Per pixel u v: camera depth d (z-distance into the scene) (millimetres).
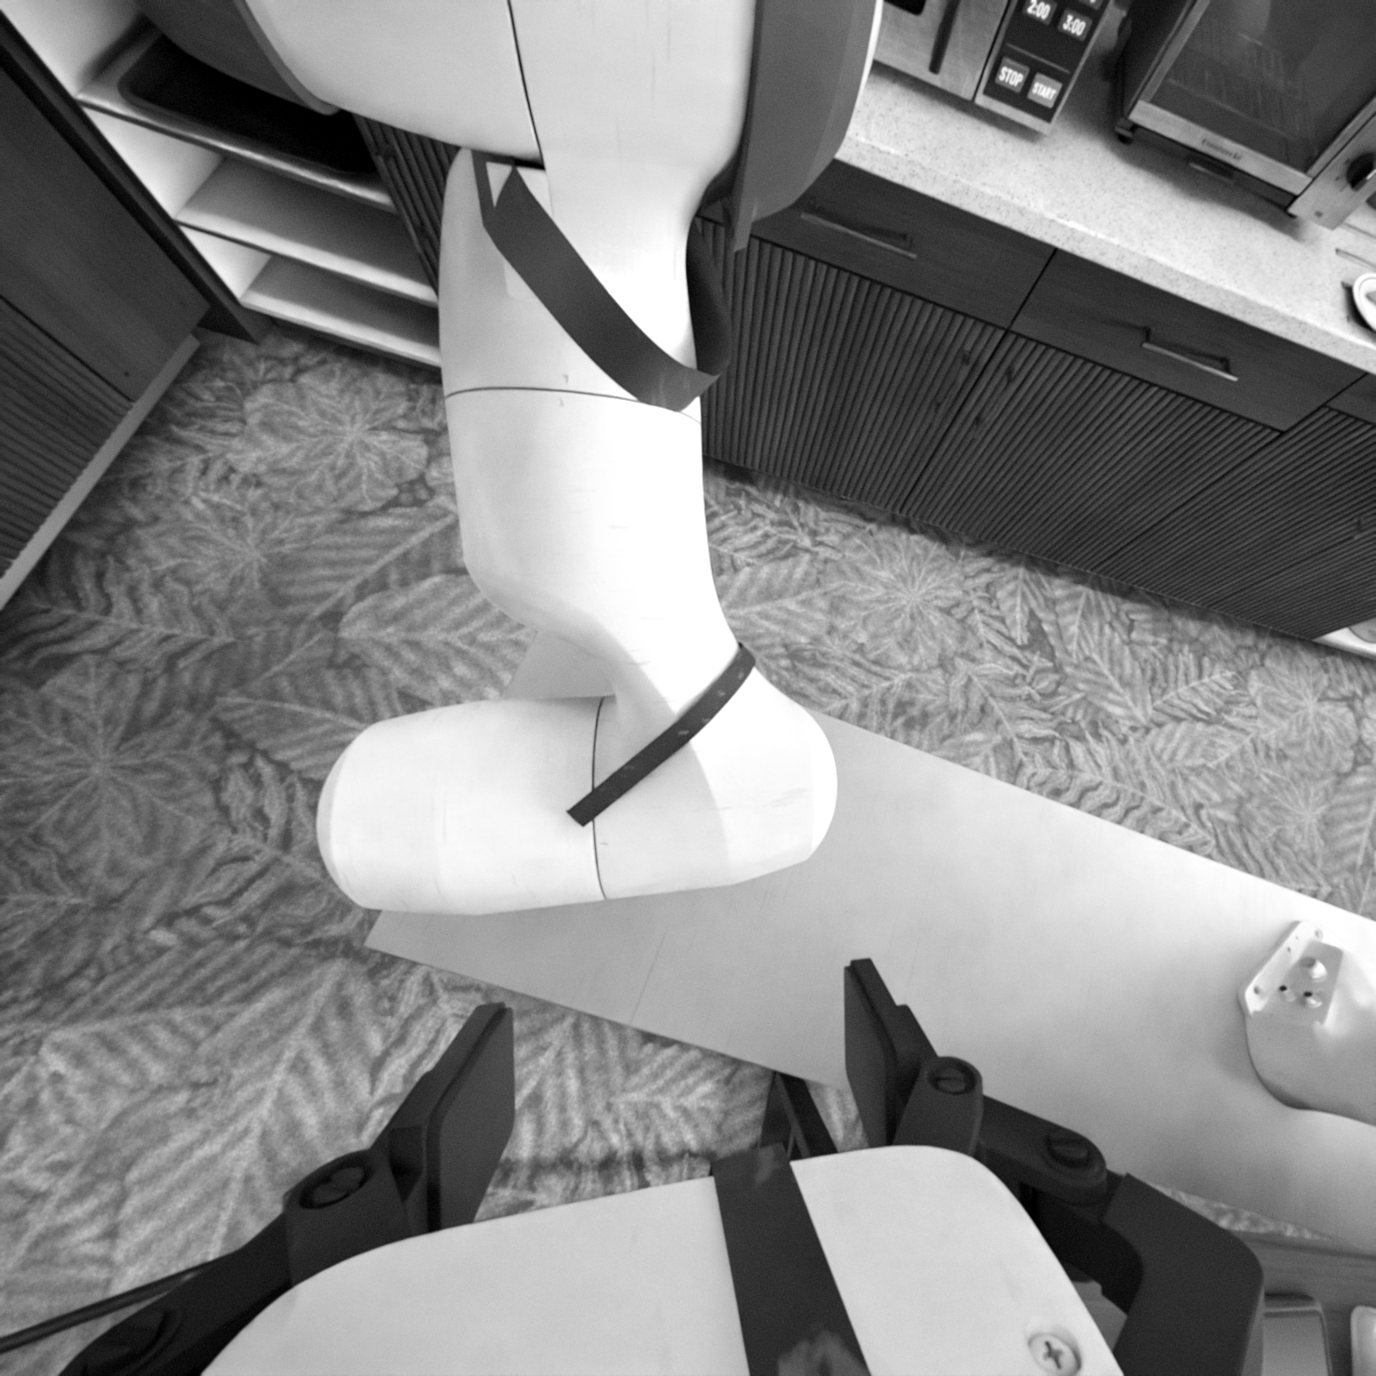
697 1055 1196
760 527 1594
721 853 284
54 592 1181
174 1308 76
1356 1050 611
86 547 1217
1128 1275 86
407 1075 1083
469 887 259
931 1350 58
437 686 1291
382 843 247
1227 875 769
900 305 1025
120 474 1273
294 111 1059
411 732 268
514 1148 1087
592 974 574
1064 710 1641
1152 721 1698
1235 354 994
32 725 1110
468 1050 116
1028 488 1399
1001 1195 78
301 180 1034
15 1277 905
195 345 1382
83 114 995
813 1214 74
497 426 223
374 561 1339
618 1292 64
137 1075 1002
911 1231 72
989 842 708
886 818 688
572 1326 61
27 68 928
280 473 1349
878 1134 121
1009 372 1100
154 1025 1025
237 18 145
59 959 1022
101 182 1079
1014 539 1597
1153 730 1690
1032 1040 651
